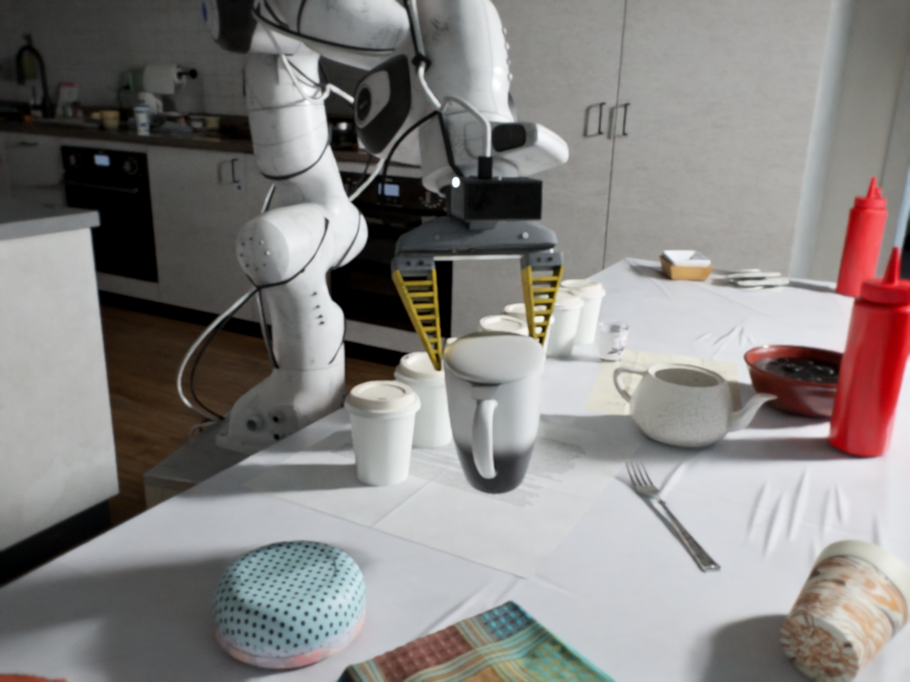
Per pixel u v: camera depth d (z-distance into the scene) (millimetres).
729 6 2503
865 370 982
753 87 2526
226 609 630
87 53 4835
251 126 1193
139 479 2532
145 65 4637
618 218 2835
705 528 841
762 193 2589
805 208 2683
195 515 840
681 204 2719
